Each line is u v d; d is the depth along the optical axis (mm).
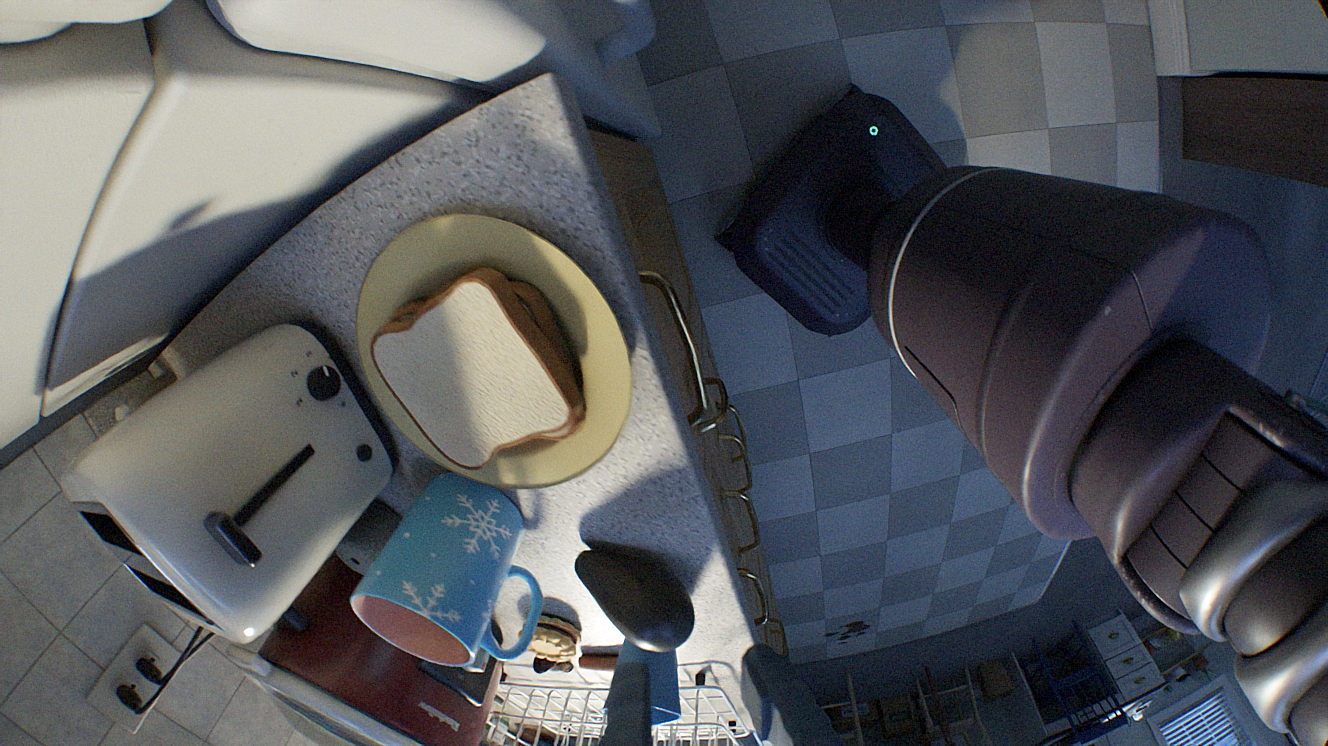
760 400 1309
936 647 2128
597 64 284
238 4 52
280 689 222
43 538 158
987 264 270
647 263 509
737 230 907
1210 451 121
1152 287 150
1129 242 157
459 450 251
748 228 887
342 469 244
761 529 1605
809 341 1196
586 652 455
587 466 271
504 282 200
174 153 79
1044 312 207
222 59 66
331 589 320
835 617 1930
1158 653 1777
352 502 249
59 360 124
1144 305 156
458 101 197
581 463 271
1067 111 751
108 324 149
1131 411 167
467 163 199
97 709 147
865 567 1701
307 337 238
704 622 393
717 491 642
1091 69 670
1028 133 810
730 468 884
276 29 65
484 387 232
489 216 213
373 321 233
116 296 129
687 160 983
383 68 136
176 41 52
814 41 801
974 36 717
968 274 290
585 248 219
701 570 346
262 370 200
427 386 234
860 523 1556
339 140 159
